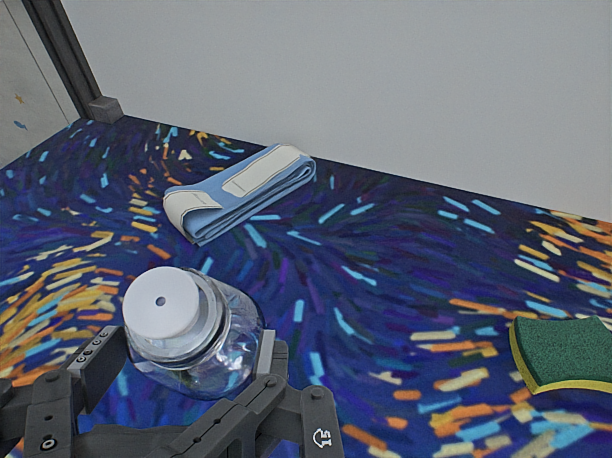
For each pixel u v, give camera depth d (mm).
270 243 535
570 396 380
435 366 407
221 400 140
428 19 458
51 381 153
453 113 520
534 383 375
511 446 353
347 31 505
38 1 632
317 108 600
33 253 543
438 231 536
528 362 379
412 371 404
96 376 173
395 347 423
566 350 383
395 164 610
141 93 734
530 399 380
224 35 581
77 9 662
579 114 460
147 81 707
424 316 447
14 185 650
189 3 570
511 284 471
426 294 467
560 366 372
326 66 548
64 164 685
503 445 354
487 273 484
